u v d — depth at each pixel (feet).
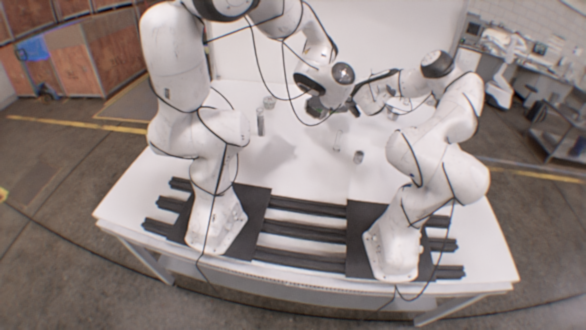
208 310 3.951
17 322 2.646
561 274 3.833
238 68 5.343
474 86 1.535
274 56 5.016
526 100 12.775
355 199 2.856
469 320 3.581
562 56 11.118
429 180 1.464
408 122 4.332
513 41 9.139
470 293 1.902
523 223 5.372
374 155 3.521
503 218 5.595
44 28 10.578
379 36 4.310
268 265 2.179
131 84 12.176
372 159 3.448
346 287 2.020
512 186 6.633
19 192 5.485
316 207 2.596
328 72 1.906
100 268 4.246
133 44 11.630
